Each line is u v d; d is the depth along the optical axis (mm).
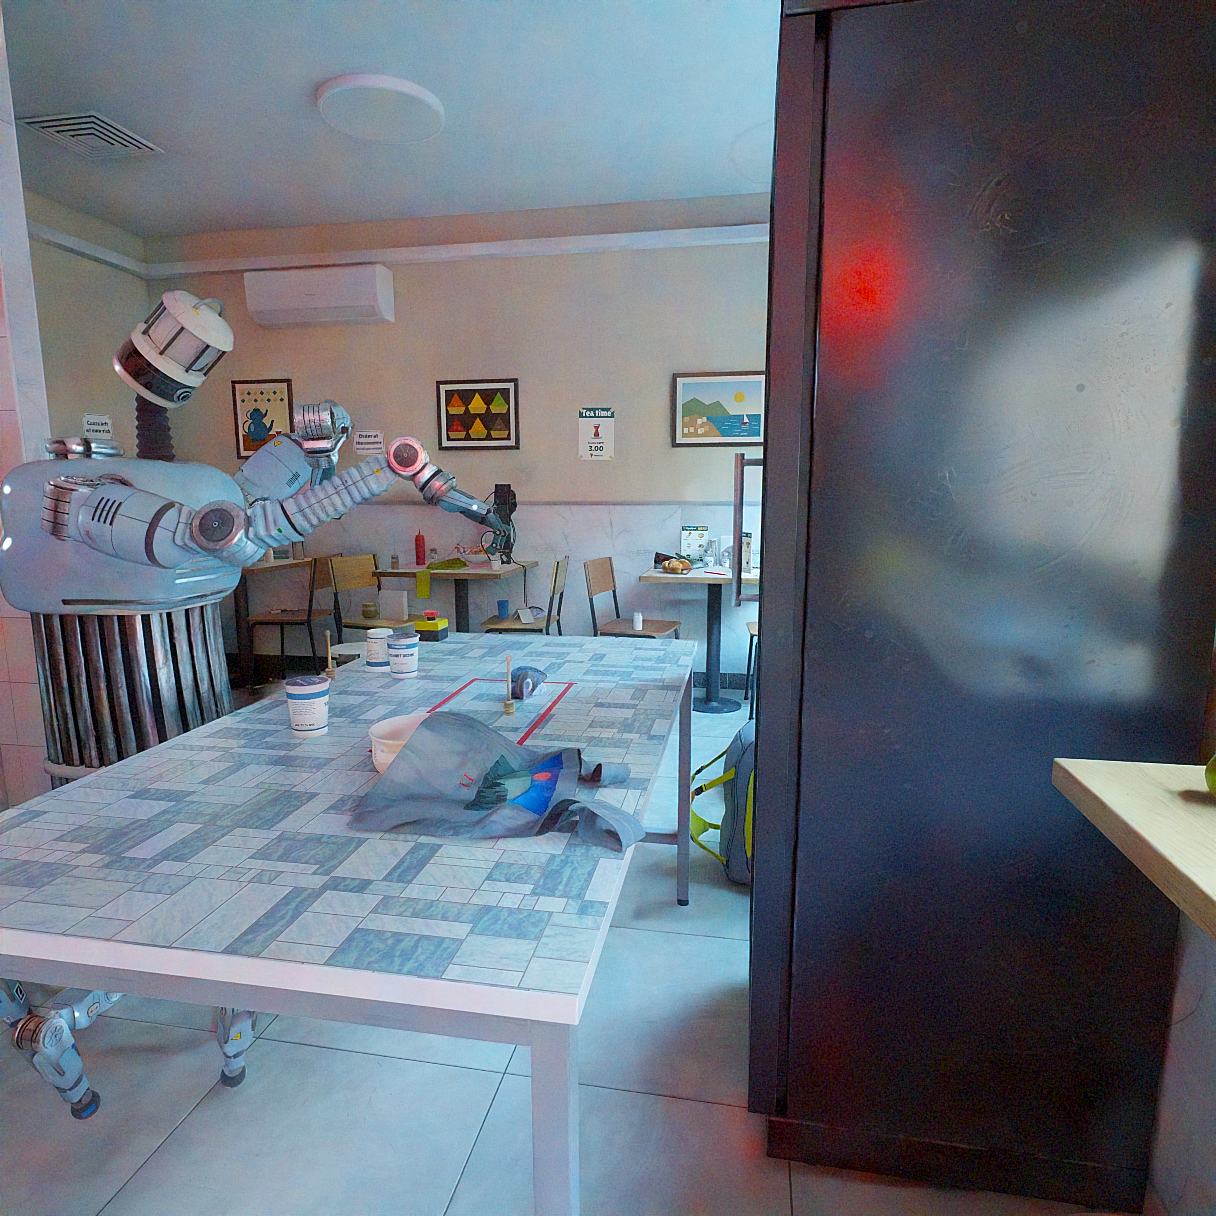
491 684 1616
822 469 1123
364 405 4695
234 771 1116
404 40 2707
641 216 4226
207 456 4947
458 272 4461
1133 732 1101
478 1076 1543
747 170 3814
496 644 2038
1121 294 1018
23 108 3179
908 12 1012
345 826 932
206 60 2829
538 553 4639
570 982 635
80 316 4363
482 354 4511
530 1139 1393
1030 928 1172
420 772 1020
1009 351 1053
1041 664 1109
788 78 1051
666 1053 1604
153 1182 1308
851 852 1205
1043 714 1119
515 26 2627
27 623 2272
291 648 5054
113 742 1488
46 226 4049
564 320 4392
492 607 4748
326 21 2596
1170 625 1070
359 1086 1518
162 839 898
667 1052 1607
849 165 1053
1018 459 1072
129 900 764
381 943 690
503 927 715
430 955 672
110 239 4551
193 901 762
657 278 4262
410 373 4610
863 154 1048
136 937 701
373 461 1277
